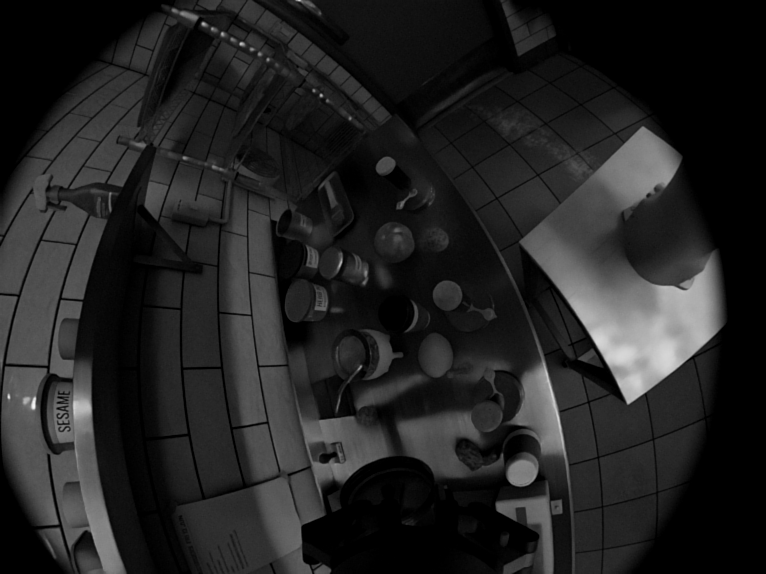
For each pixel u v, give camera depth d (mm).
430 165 440
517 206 996
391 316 380
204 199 637
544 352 914
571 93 622
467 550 74
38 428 118
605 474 599
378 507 138
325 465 598
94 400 162
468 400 379
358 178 593
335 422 603
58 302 261
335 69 851
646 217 160
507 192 1028
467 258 392
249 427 515
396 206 503
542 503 218
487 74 912
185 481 354
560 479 244
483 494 317
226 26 469
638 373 216
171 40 186
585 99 576
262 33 541
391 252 433
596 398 707
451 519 98
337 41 718
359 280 551
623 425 588
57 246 267
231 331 578
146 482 296
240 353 575
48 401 139
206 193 649
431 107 1213
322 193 693
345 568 56
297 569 407
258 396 566
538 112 804
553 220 330
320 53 741
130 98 447
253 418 532
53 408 142
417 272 464
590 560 497
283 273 682
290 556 416
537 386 298
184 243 545
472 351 381
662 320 187
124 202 235
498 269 352
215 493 386
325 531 103
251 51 283
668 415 428
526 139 897
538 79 736
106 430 194
